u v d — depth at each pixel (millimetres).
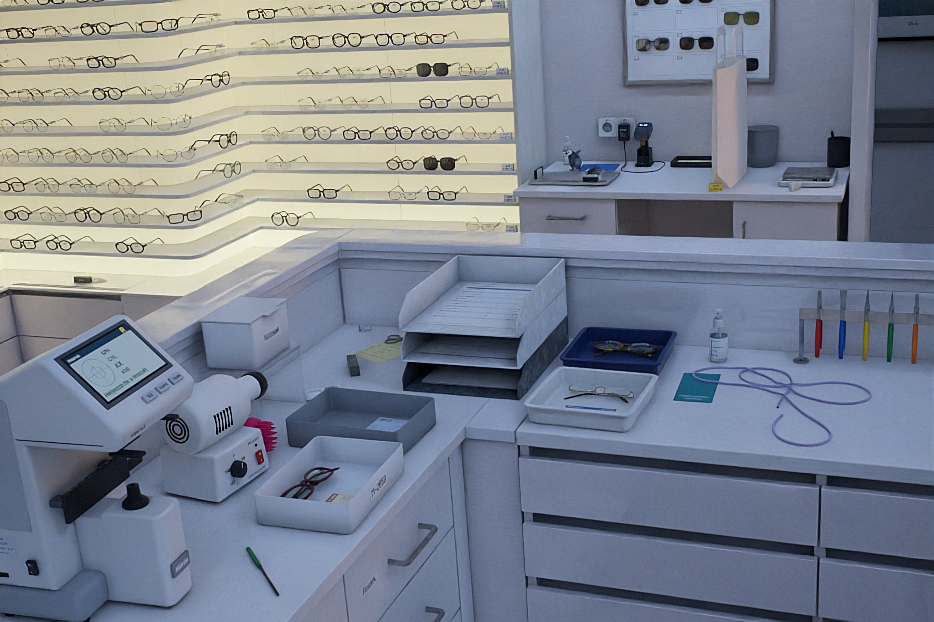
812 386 2281
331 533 1844
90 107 4645
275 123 4914
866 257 2346
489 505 2264
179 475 1987
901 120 5374
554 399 2297
